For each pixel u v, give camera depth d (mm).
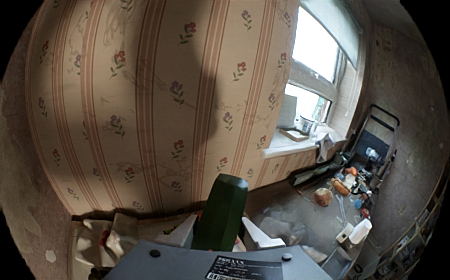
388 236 473
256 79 336
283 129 670
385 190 676
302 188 597
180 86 272
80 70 154
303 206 512
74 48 121
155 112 276
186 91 283
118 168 292
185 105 297
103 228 271
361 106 884
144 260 50
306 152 651
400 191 495
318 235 377
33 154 123
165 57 229
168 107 283
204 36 235
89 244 205
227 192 155
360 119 964
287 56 335
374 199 534
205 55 259
